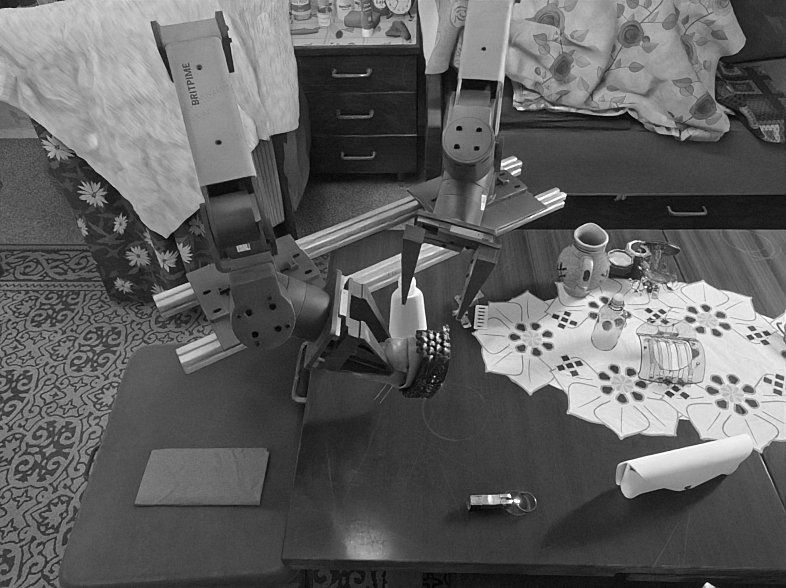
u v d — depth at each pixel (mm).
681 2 1427
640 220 1924
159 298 955
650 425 801
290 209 1531
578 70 1508
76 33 1168
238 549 874
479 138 667
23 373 1632
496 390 849
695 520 710
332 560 690
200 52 641
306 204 2148
